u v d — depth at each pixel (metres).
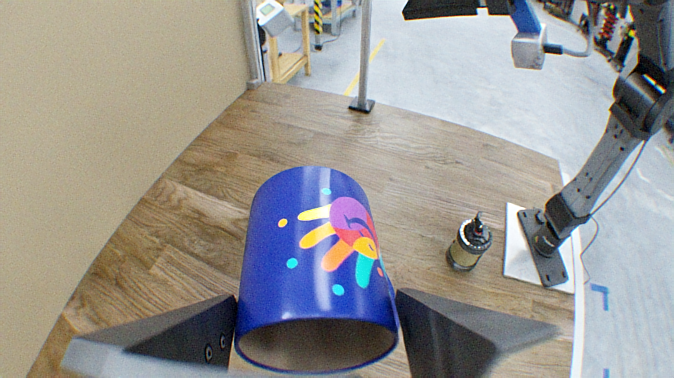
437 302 0.103
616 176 1.838
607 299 1.177
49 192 0.388
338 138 0.758
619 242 1.416
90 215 0.501
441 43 3.299
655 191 1.715
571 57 3.761
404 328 0.130
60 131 0.384
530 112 2.362
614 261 1.330
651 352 0.879
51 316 0.409
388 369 0.414
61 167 0.406
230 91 0.857
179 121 0.698
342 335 0.178
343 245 0.142
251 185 0.661
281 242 0.143
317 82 2.563
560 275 0.470
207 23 0.654
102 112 0.468
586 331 1.088
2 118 0.257
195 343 0.091
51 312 0.409
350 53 2.979
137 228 0.586
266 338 0.166
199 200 0.636
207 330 0.104
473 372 0.060
